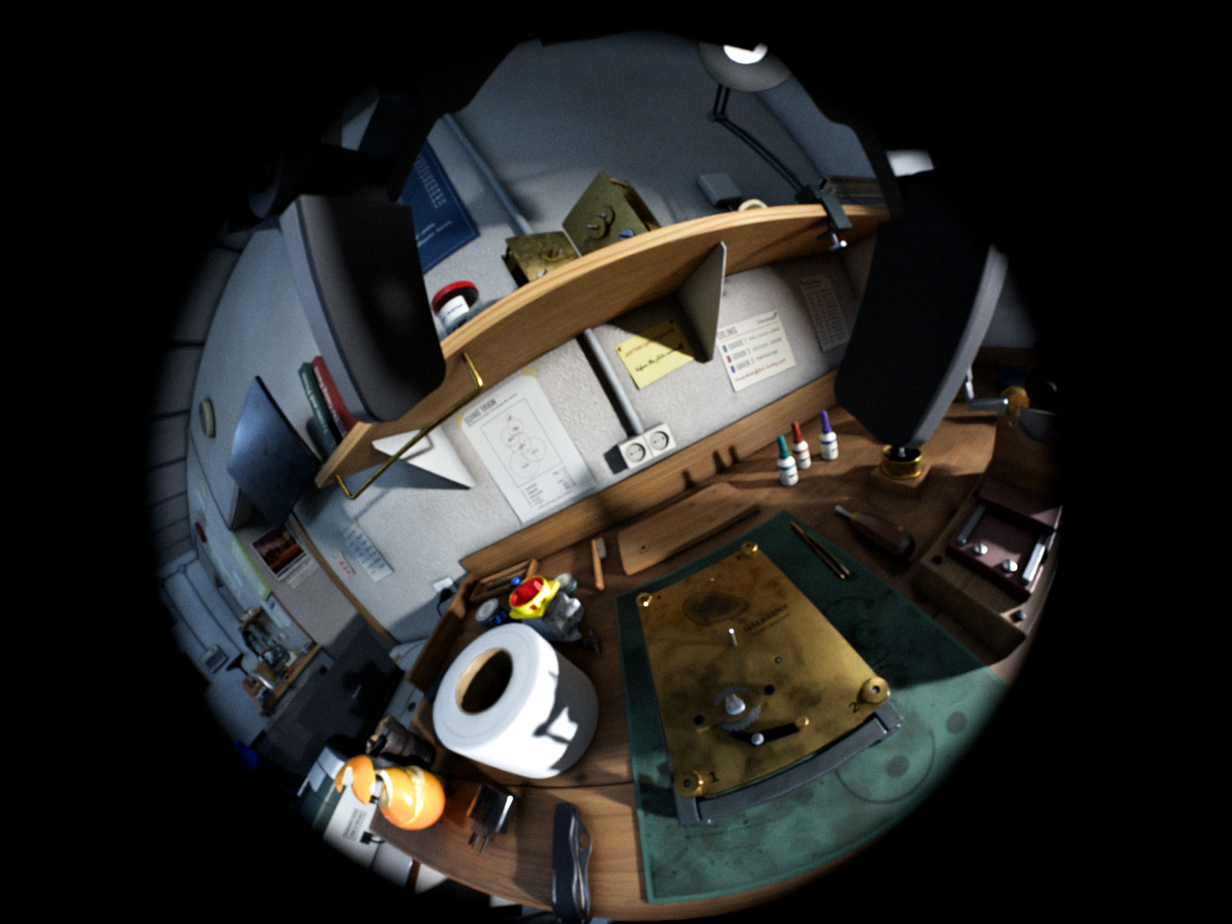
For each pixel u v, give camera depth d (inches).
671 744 3.53
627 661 9.87
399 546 23.97
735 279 17.06
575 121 10.44
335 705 11.07
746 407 20.86
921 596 4.40
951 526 4.17
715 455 21.12
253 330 12.68
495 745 4.64
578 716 6.94
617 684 8.99
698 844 2.21
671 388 20.19
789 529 11.66
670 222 15.28
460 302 10.80
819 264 15.90
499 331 10.31
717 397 20.52
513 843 2.97
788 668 3.79
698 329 17.89
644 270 10.75
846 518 9.72
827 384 19.23
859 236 10.52
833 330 18.20
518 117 9.61
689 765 2.95
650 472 21.34
